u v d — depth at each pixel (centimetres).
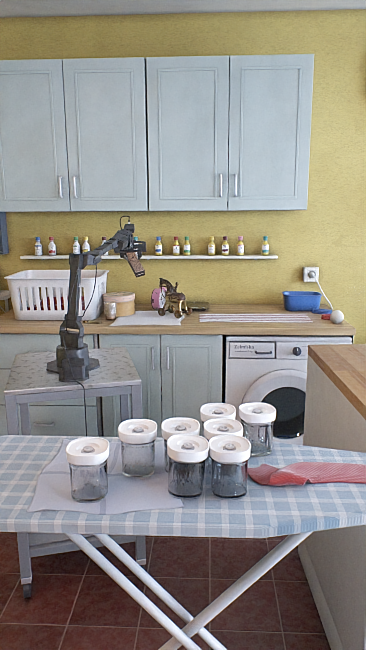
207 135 249.4
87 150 253.6
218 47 269.5
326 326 241.6
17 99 249.8
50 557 217.2
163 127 249.5
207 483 108.1
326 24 264.7
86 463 98.1
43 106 250.0
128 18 268.5
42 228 295.3
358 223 286.3
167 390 250.4
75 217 293.0
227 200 270.5
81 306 255.2
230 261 294.4
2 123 252.7
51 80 247.0
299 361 244.3
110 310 255.0
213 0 250.6
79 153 253.9
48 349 248.5
